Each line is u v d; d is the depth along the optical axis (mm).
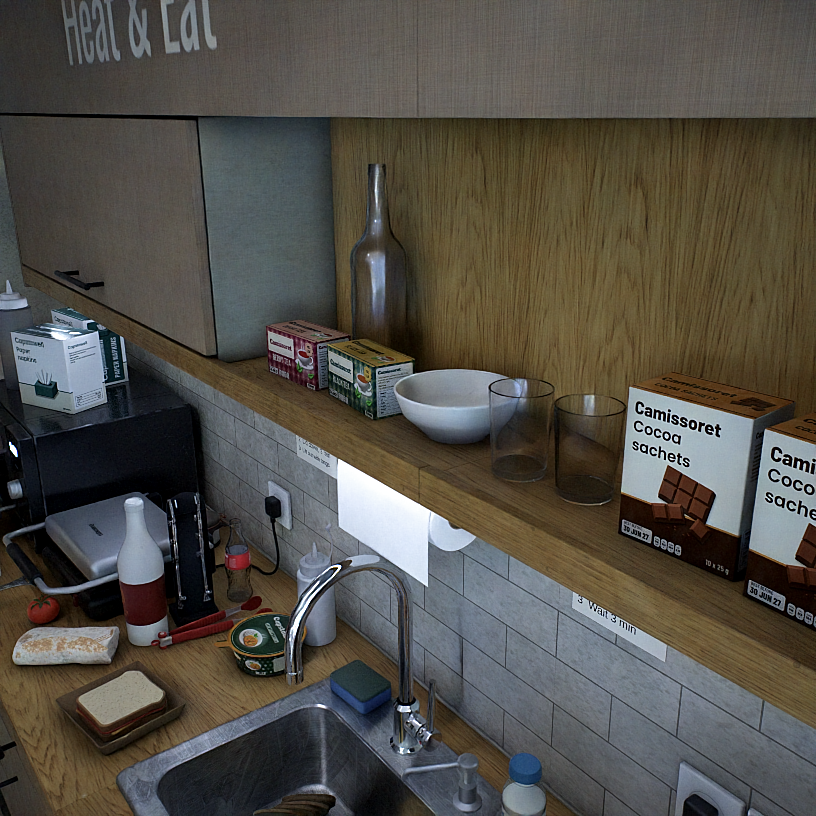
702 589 738
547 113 705
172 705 1453
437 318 1282
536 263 1094
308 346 1251
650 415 774
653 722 1080
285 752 1453
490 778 1299
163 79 1298
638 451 793
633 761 1123
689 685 1021
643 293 970
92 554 1697
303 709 1456
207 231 1331
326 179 1430
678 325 941
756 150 830
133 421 1986
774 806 959
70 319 2158
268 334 1334
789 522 677
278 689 1500
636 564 778
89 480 1960
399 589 1259
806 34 528
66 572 1779
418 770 1215
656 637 724
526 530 831
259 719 1424
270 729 1425
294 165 1389
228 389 1339
